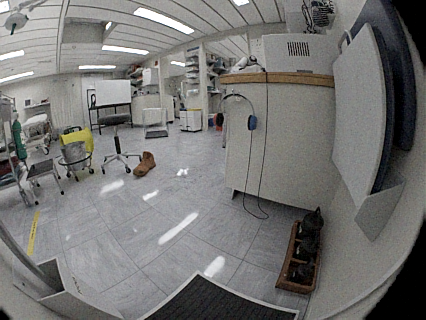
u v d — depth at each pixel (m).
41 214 0.556
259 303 0.204
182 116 3.032
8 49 0.633
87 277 0.305
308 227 0.383
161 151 1.857
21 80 1.972
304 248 0.312
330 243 0.272
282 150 0.586
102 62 3.305
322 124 0.429
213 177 1.154
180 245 0.544
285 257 0.375
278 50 0.483
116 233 0.585
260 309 0.180
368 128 0.125
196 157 1.608
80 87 3.732
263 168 0.671
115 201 0.848
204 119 3.046
